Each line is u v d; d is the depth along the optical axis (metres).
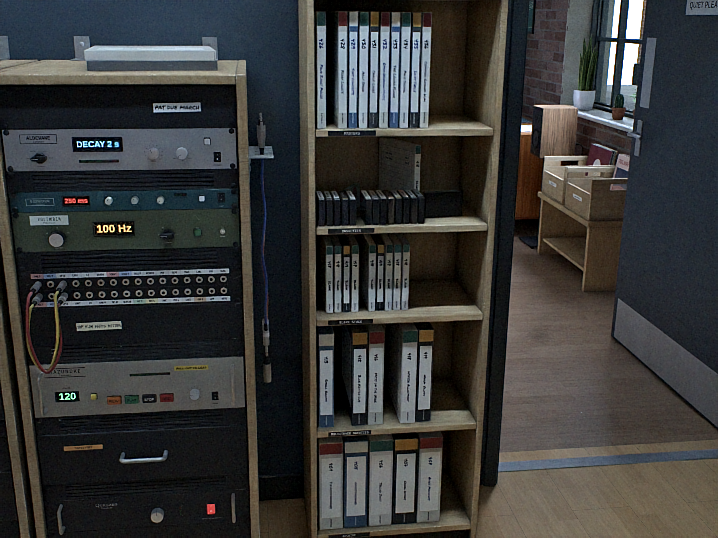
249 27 2.255
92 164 1.753
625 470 2.879
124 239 1.809
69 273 1.814
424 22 2.002
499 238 2.518
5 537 1.981
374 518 2.392
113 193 1.776
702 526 2.566
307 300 2.211
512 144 2.436
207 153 1.778
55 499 1.969
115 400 1.907
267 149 1.909
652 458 2.953
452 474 2.629
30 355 1.747
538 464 2.906
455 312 2.229
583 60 5.634
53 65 1.961
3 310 1.822
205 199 1.807
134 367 1.898
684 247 3.353
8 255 1.773
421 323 2.286
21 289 1.811
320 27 1.973
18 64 2.000
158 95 1.730
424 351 2.259
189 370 1.918
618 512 2.634
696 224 3.257
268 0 2.241
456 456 2.569
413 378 2.276
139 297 1.851
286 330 2.527
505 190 2.475
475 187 2.261
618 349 3.928
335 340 2.528
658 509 2.652
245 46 2.268
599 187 4.586
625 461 2.931
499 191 2.487
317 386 2.293
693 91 3.251
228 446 1.984
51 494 1.964
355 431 2.274
